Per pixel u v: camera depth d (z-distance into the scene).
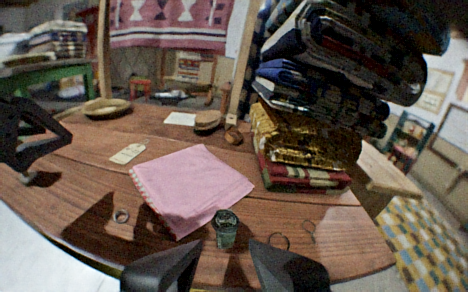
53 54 0.444
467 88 1.071
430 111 1.739
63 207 0.141
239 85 0.500
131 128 0.376
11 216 0.128
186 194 0.223
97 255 0.118
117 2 0.306
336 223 0.235
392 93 0.160
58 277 0.116
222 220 0.161
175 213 0.189
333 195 0.305
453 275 0.424
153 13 0.349
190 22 0.378
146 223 0.173
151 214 0.186
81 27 0.538
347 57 0.148
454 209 1.151
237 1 2.337
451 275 0.431
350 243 0.200
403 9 0.085
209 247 0.169
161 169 0.256
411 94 0.162
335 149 0.264
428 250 0.668
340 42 0.135
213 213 0.209
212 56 2.918
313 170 0.287
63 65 0.511
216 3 0.351
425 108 1.843
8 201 0.095
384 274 0.561
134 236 0.153
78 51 0.597
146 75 3.058
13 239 0.105
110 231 0.146
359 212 0.268
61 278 0.118
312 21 0.129
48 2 1.476
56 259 0.134
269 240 0.189
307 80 0.192
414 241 0.757
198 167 0.285
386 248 0.191
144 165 0.249
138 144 0.316
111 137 0.318
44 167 0.176
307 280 0.053
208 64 3.046
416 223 0.943
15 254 0.092
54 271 0.119
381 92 0.162
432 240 0.755
